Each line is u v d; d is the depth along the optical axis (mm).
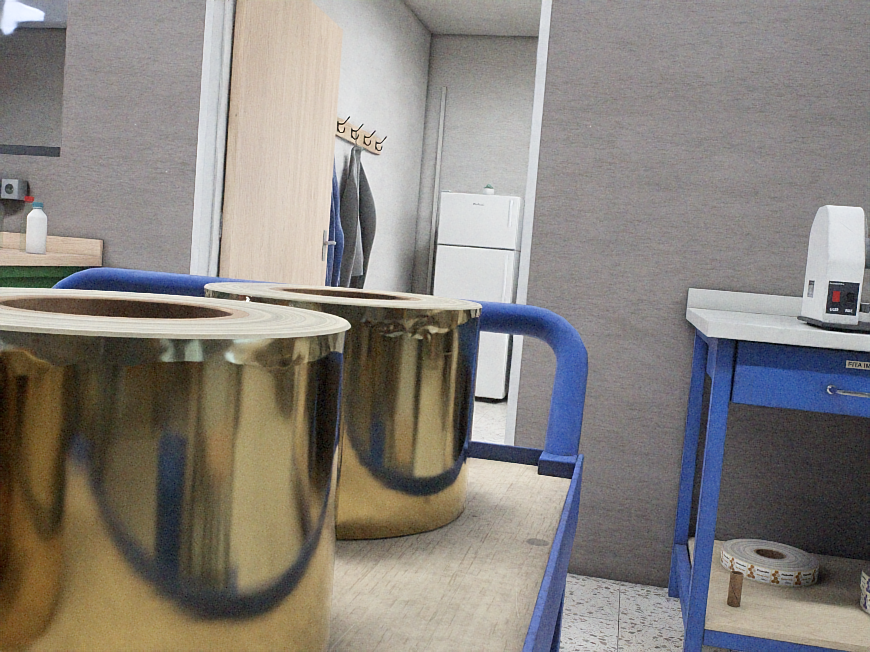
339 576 379
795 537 2607
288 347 249
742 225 2588
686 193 2619
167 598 231
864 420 2544
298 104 3665
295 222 3764
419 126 6462
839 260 1911
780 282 2574
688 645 1999
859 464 2554
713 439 1959
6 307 259
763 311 2571
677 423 2666
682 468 2598
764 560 2323
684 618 2088
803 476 2592
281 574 258
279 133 3486
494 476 578
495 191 6509
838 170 2519
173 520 229
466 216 5901
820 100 2518
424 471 443
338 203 4470
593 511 2740
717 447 1958
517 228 5896
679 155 2617
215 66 2979
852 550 2573
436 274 5972
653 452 2687
